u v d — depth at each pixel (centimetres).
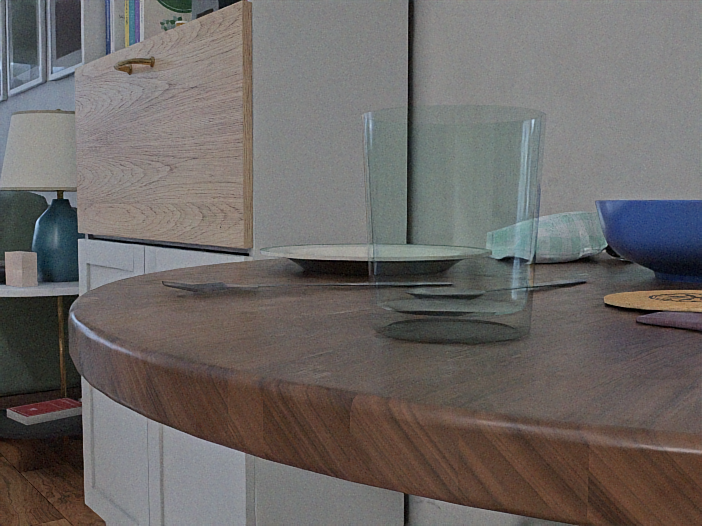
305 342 33.0
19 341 254.1
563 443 20.8
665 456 19.8
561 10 120.1
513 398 23.6
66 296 262.2
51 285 218.4
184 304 45.2
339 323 38.3
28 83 335.5
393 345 32.4
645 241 57.4
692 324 36.3
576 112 118.8
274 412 25.7
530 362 29.0
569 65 119.4
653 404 22.9
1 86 370.6
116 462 179.7
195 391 28.4
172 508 156.3
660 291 48.7
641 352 31.0
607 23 113.9
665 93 107.2
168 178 149.0
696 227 54.5
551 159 122.9
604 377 26.5
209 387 27.8
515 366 28.3
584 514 20.7
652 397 23.7
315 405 24.7
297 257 62.6
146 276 62.2
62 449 263.1
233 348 31.6
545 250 76.2
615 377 26.5
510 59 128.5
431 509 148.5
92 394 190.4
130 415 171.6
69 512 209.4
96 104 177.4
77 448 264.4
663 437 20.0
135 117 160.2
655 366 28.3
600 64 115.1
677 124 106.0
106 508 184.2
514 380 26.0
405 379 26.1
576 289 53.8
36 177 215.6
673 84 106.2
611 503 20.4
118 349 33.1
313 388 25.1
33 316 256.2
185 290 52.4
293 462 25.5
